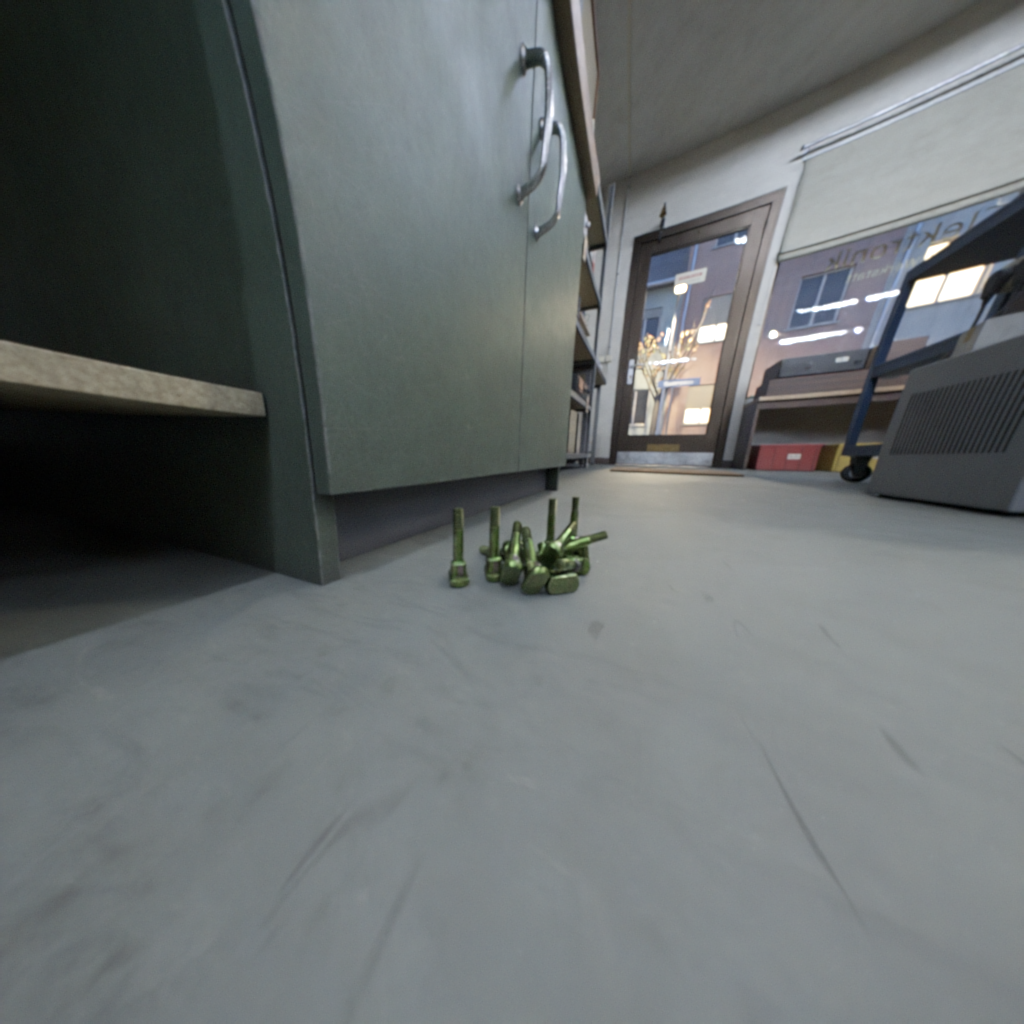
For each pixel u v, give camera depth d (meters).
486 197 0.398
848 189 2.549
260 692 0.153
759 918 0.090
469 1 0.345
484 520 0.529
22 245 0.348
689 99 2.533
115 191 0.272
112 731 0.138
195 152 0.228
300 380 0.231
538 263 0.574
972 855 0.111
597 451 3.585
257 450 0.267
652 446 3.333
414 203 0.292
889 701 0.166
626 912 0.087
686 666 0.178
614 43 2.240
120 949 0.086
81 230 0.303
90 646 0.192
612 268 3.229
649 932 0.085
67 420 0.404
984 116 2.339
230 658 0.177
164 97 0.229
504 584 0.273
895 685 0.177
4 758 0.133
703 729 0.139
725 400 3.015
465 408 0.401
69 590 0.259
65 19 0.250
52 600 0.244
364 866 0.094
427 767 0.119
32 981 0.085
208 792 0.114
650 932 0.085
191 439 0.307
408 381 0.304
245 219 0.221
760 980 0.082
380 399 0.275
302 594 0.250
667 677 0.169
